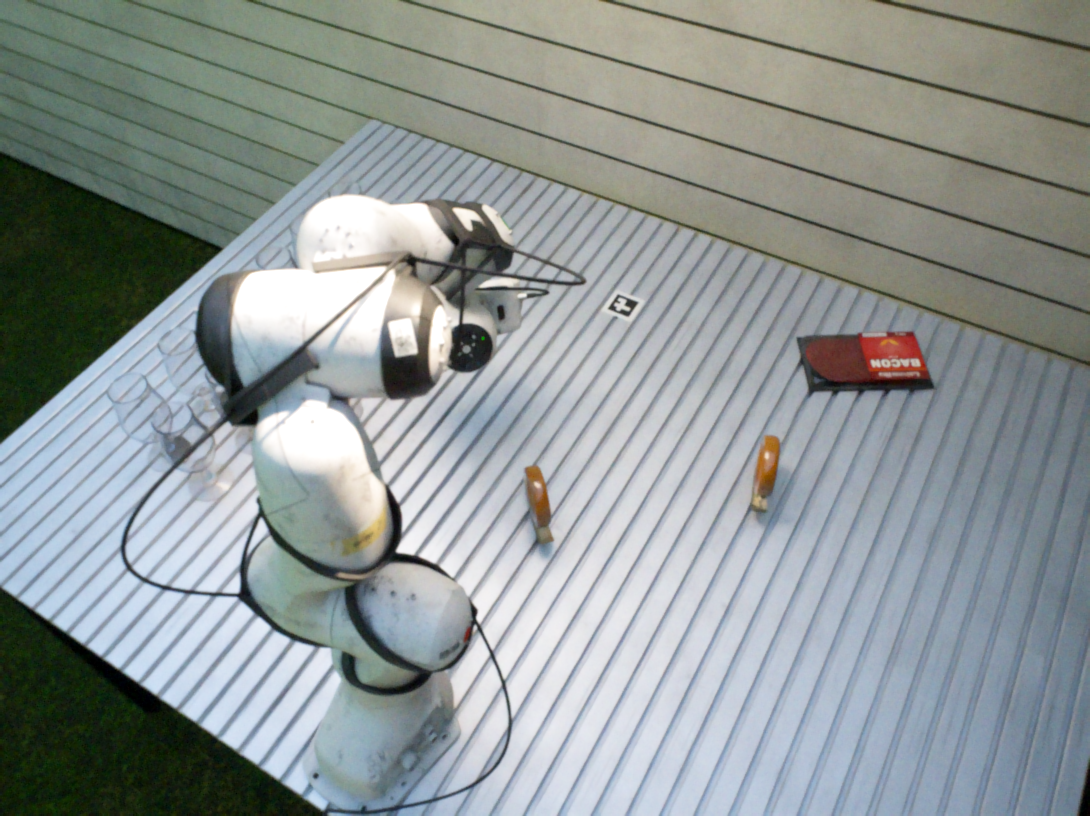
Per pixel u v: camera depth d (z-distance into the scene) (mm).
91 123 2979
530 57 1827
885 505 1380
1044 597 1278
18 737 2113
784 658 1236
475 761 1165
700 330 1631
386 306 719
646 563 1332
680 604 1290
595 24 1691
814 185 1695
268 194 2725
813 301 1651
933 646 1239
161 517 1410
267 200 2753
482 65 1909
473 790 1154
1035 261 1573
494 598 1306
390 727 1092
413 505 1408
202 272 1752
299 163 2522
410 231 849
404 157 1956
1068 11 1270
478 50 1885
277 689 1233
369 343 715
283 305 720
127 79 2671
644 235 1775
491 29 1827
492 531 1376
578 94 1831
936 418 1478
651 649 1263
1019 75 1365
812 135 1622
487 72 1916
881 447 1446
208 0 2220
